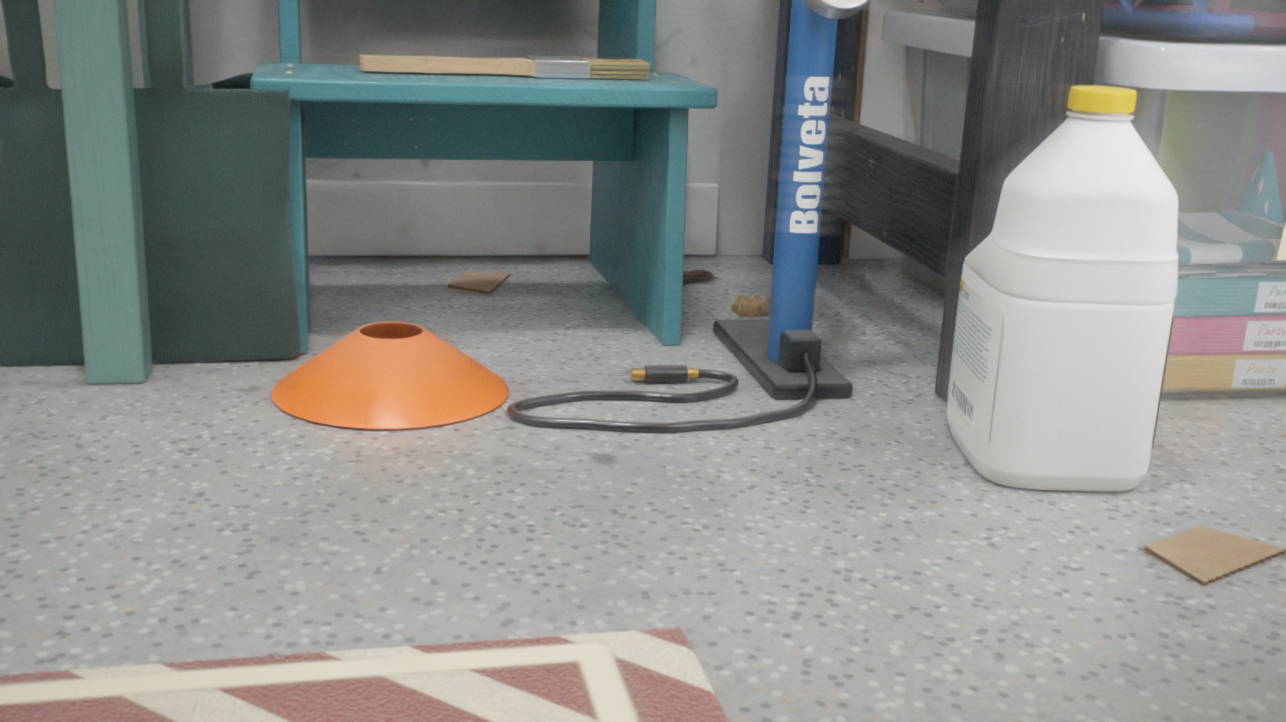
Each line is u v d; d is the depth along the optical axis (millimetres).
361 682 663
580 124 1343
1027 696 686
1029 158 939
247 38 1493
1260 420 1129
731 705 666
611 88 1184
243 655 694
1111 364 923
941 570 824
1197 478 994
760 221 1668
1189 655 735
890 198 1250
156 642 704
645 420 1066
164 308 1136
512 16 1540
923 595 791
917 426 1079
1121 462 945
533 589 777
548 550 829
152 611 736
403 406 1031
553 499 906
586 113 1341
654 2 1331
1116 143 903
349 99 1137
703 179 1638
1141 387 931
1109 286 909
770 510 903
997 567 832
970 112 1083
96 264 1068
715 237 1651
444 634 723
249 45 1496
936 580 811
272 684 658
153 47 1068
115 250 1068
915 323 1389
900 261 1675
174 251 1120
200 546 815
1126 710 678
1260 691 702
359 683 662
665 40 1581
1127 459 945
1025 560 843
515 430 1032
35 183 1086
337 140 1295
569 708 647
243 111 1107
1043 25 1047
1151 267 909
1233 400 1179
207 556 803
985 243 973
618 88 1186
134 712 630
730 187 1648
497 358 1211
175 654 693
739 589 788
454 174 1579
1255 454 1049
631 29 1360
